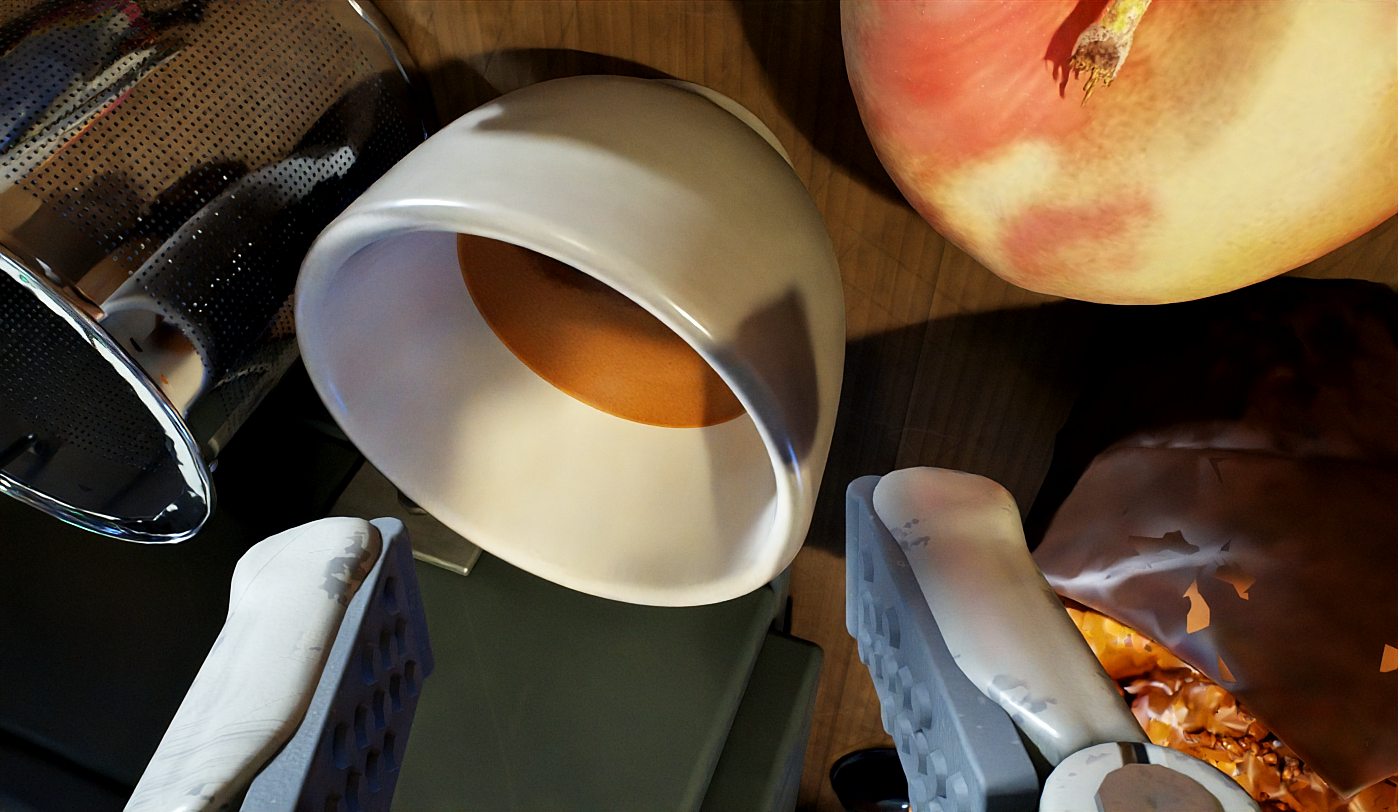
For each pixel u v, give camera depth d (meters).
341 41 0.175
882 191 0.172
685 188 0.133
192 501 0.165
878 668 0.090
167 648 0.232
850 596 0.099
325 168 0.171
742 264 0.132
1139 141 0.108
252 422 0.270
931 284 0.182
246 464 0.262
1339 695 0.105
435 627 0.235
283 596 0.085
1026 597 0.080
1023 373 0.188
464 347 0.180
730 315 0.127
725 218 0.134
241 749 0.071
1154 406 0.147
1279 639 0.111
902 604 0.081
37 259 0.137
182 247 0.151
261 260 0.162
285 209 0.165
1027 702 0.070
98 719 0.223
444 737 0.220
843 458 0.222
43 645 0.233
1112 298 0.127
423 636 0.099
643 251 0.124
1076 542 0.135
